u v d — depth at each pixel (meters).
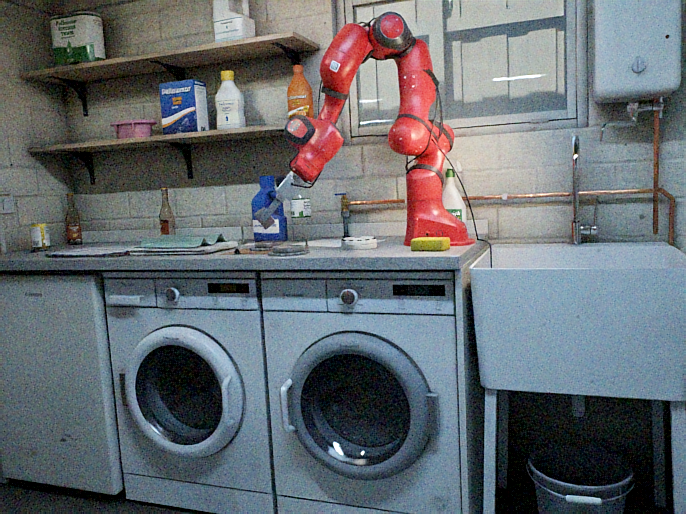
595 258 1.937
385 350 1.698
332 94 1.838
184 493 2.068
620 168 1.990
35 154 2.592
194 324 1.960
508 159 2.109
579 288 1.516
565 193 2.018
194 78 2.499
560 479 1.880
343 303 1.742
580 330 1.534
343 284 1.755
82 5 2.645
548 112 2.091
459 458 1.708
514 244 2.117
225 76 2.265
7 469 2.312
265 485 1.946
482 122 2.171
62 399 2.165
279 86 2.372
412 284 1.683
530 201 2.102
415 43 1.807
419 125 1.783
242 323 1.896
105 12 2.608
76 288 2.074
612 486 1.613
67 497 2.231
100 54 2.494
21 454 2.274
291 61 2.290
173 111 2.367
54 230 2.685
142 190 2.663
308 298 1.801
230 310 1.907
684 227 1.948
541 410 2.183
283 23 2.332
